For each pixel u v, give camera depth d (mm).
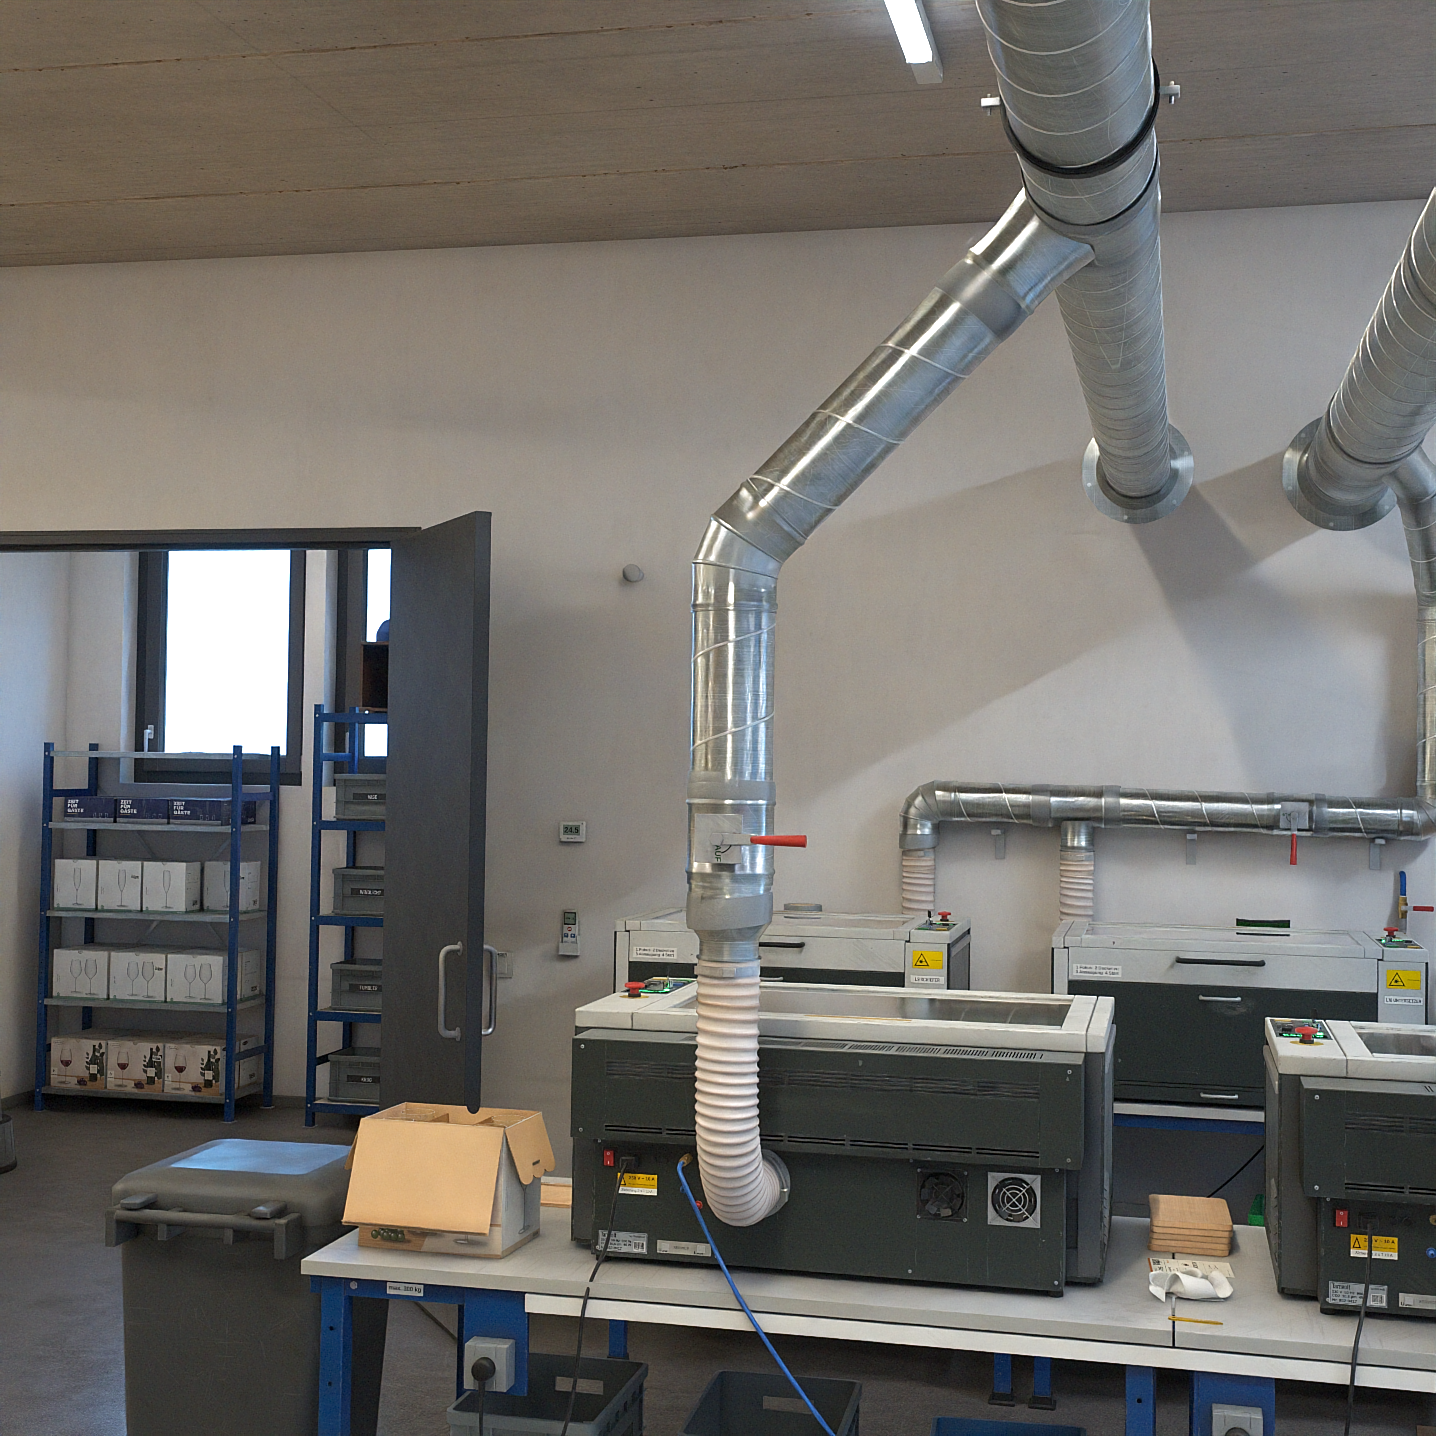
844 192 6075
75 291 7145
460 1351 4261
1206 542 6199
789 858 6484
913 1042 3522
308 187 6129
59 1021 10024
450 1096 5994
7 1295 6346
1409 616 6054
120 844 9969
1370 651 6077
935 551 6397
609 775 6635
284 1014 9739
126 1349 3953
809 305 6514
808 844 6471
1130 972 5343
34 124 5572
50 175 6061
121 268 7105
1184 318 6232
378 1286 3556
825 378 6495
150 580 10096
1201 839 6180
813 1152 3433
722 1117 3217
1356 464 5255
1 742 9508
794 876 6479
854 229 6485
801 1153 3483
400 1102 6497
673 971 5640
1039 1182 3384
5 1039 9573
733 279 6576
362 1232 3666
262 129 5571
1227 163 5738
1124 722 6244
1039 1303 3354
